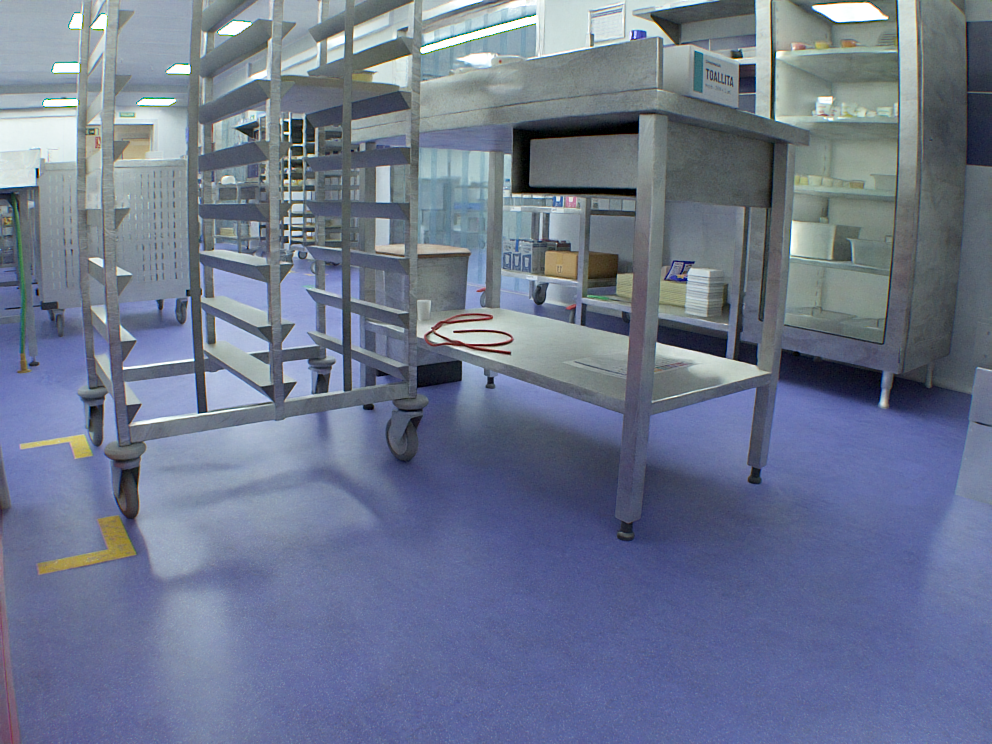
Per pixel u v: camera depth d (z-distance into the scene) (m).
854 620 1.117
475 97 1.624
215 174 10.807
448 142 2.104
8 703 0.741
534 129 1.660
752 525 1.513
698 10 3.381
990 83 2.415
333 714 0.906
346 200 1.600
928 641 1.028
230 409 1.523
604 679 0.999
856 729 0.843
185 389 2.499
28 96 9.264
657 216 1.300
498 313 2.442
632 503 1.421
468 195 10.061
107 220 1.280
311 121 2.058
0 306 4.481
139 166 3.405
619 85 1.272
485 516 1.558
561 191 1.782
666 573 1.313
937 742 0.790
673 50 1.257
